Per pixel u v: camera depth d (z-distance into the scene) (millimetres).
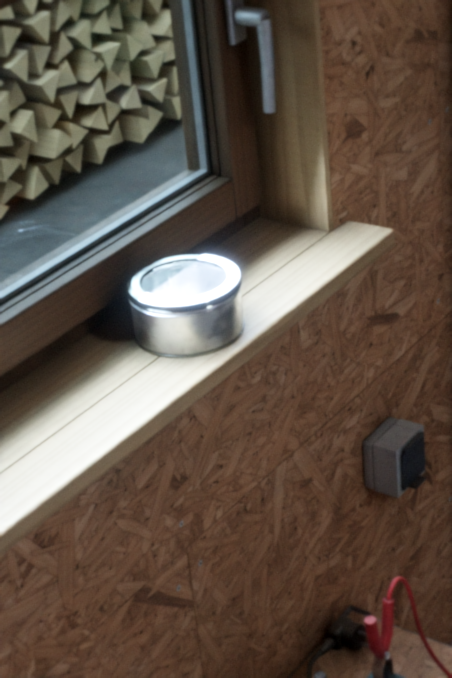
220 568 1815
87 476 1444
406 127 1954
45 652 1566
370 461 2046
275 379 1823
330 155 1815
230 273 1627
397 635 2059
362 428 2036
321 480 1974
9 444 1489
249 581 1878
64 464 1447
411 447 2029
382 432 2054
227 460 1774
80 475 1435
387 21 1856
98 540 1600
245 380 1769
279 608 1956
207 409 1716
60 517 1538
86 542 1583
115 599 1649
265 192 1883
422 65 1953
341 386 1962
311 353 1881
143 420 1504
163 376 1577
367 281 1958
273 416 1838
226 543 1814
